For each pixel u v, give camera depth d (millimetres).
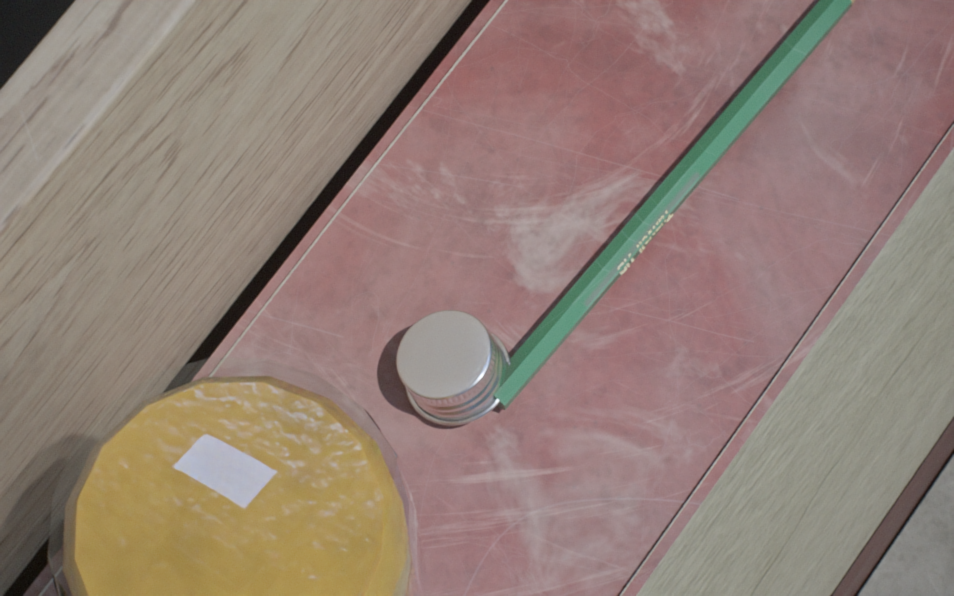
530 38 706
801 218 686
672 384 672
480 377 654
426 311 681
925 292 892
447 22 701
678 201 681
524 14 708
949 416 1358
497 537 660
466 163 694
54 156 532
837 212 687
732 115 687
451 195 691
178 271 628
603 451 667
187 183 600
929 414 1240
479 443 668
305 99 636
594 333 678
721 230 686
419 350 662
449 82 702
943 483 1544
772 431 734
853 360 814
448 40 784
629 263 678
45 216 541
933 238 812
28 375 583
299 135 647
